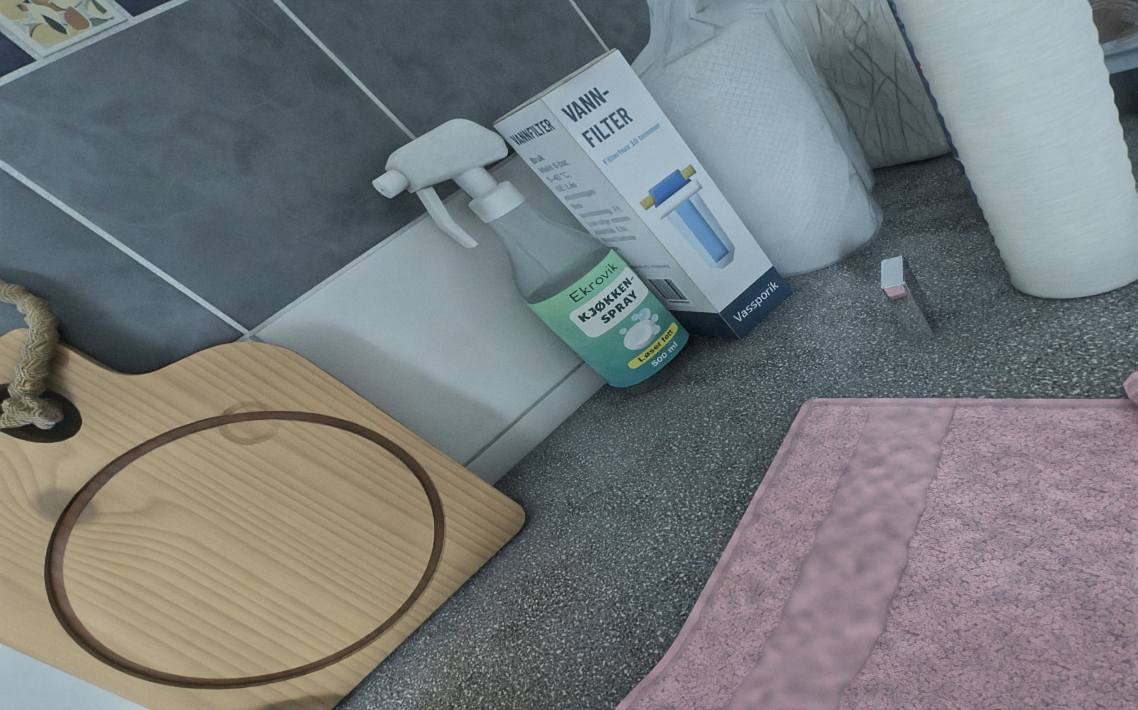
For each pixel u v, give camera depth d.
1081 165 0.272
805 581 0.266
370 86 0.397
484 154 0.387
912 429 0.305
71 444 0.310
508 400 0.483
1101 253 0.301
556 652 0.310
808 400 0.365
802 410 0.361
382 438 0.378
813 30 0.528
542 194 0.474
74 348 0.322
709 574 0.301
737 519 0.322
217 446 0.337
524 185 0.465
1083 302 0.320
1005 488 0.253
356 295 0.411
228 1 0.350
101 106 0.327
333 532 0.361
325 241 0.396
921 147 0.550
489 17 0.432
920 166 0.557
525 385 0.490
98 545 0.314
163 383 0.328
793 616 0.255
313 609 0.355
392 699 0.343
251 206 0.371
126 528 0.319
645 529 0.352
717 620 0.273
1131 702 0.167
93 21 0.320
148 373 0.326
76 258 0.330
